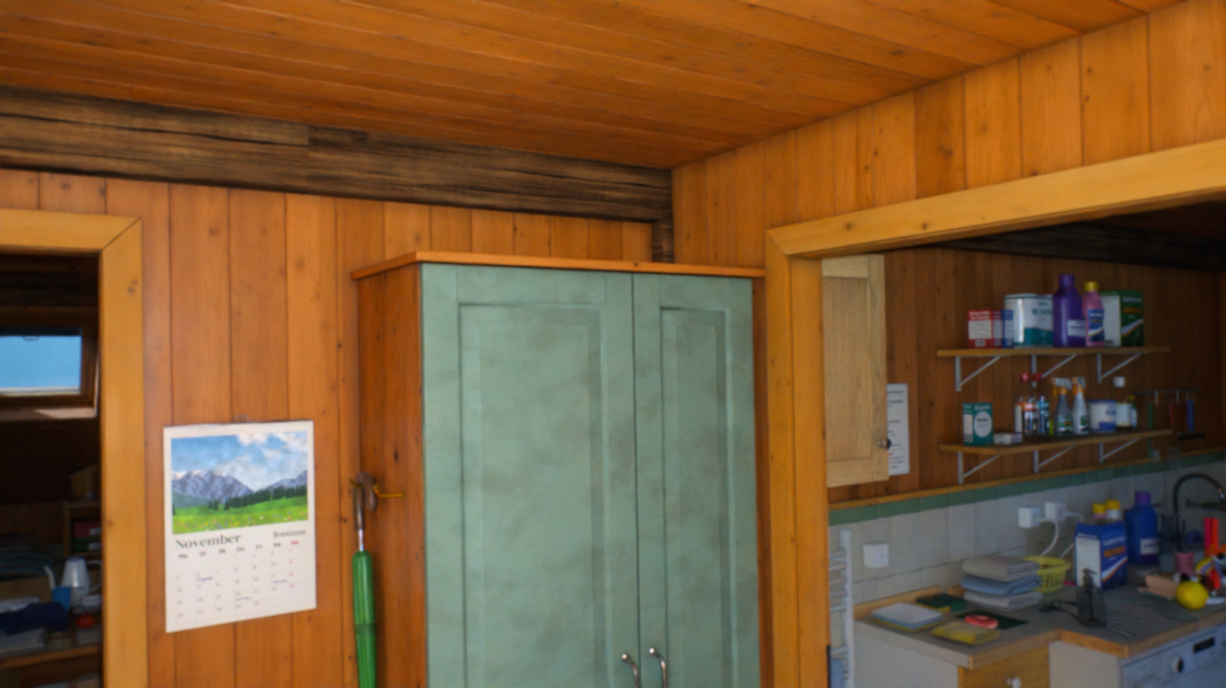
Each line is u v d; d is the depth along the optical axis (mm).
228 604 1856
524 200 2209
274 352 1922
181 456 1813
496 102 1797
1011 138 1591
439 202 2111
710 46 1500
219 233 1867
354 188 1979
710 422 2042
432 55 1517
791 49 1522
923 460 3094
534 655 1783
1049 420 3449
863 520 2913
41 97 1664
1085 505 3632
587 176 2311
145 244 1792
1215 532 3156
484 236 2199
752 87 1731
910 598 3005
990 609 2943
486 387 1737
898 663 2702
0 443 6298
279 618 1917
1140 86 1402
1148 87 1392
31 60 1506
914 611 2827
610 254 2401
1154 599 3024
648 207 2419
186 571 1814
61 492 7133
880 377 2536
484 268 1739
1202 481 4180
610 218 2386
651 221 2479
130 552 1752
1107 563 3147
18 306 5184
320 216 1982
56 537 7211
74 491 6635
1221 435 4311
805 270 2092
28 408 6196
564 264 1820
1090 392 3684
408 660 1752
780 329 2078
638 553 1925
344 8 1312
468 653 1713
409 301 1726
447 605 1683
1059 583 3188
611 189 2352
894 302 3027
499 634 1742
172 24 1360
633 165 2394
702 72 1634
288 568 1923
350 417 2010
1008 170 1596
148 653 1780
